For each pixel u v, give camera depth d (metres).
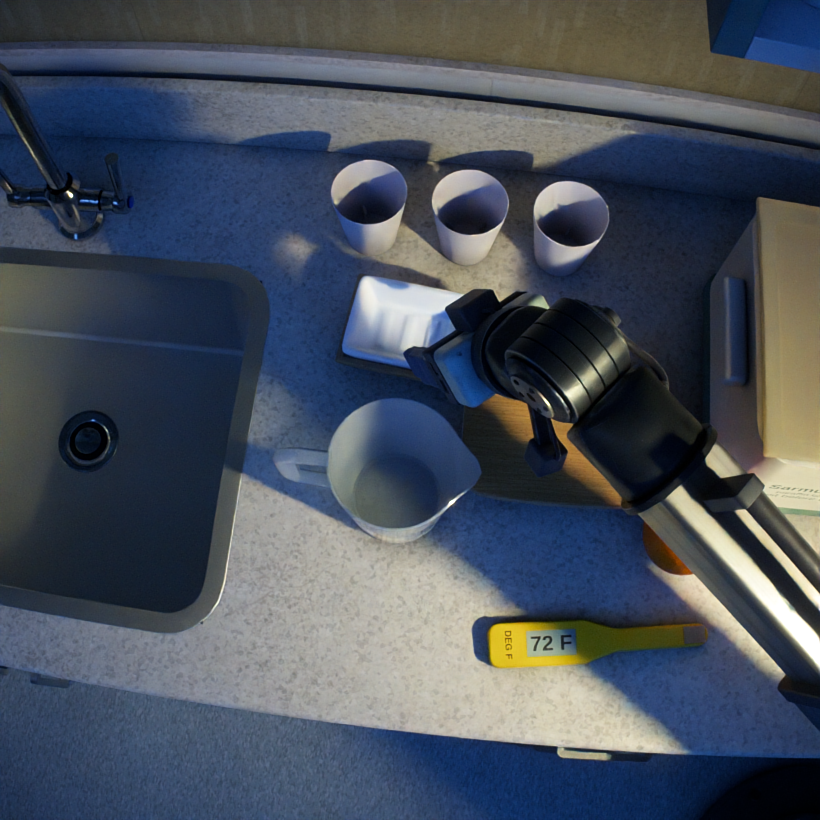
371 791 1.661
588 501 0.856
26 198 0.963
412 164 1.041
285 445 0.937
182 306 1.061
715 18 0.432
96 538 1.085
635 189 1.034
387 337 0.949
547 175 1.038
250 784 1.662
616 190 1.033
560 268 0.970
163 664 0.866
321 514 0.915
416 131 0.989
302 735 1.694
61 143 1.053
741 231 1.019
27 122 0.822
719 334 0.884
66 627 0.876
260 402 0.951
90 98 0.978
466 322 0.721
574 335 0.604
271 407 0.949
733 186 1.006
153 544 1.084
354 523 0.912
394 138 1.006
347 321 0.940
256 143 1.042
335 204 0.943
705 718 0.852
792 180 0.975
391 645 0.875
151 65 0.970
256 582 0.893
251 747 1.685
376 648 0.874
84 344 1.164
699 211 1.026
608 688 0.862
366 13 0.877
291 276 0.996
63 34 0.934
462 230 1.011
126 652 0.869
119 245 1.008
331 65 0.949
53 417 1.133
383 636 0.878
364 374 0.961
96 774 1.661
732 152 0.946
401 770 1.674
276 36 0.923
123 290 1.038
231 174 1.037
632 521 0.914
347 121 0.985
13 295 1.079
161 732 1.690
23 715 1.693
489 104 0.950
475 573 0.897
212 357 1.159
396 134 0.999
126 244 1.008
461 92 0.970
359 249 0.989
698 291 0.994
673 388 0.958
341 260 1.002
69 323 1.140
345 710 0.855
